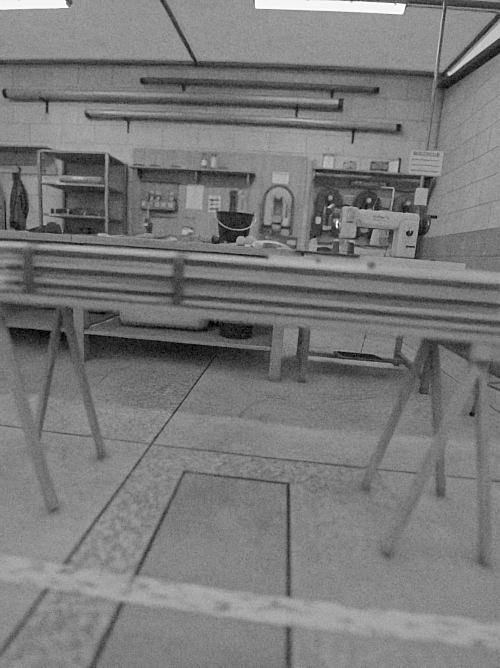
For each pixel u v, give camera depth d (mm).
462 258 3529
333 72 4340
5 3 3180
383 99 4352
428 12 3114
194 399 1953
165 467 1321
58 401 1795
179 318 2522
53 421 1591
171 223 4845
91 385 2034
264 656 705
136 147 4710
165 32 3780
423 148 4421
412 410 2017
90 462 1313
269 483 1273
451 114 4022
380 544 1024
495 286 867
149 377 2232
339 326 849
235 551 965
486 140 3226
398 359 2674
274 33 3638
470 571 944
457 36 3428
